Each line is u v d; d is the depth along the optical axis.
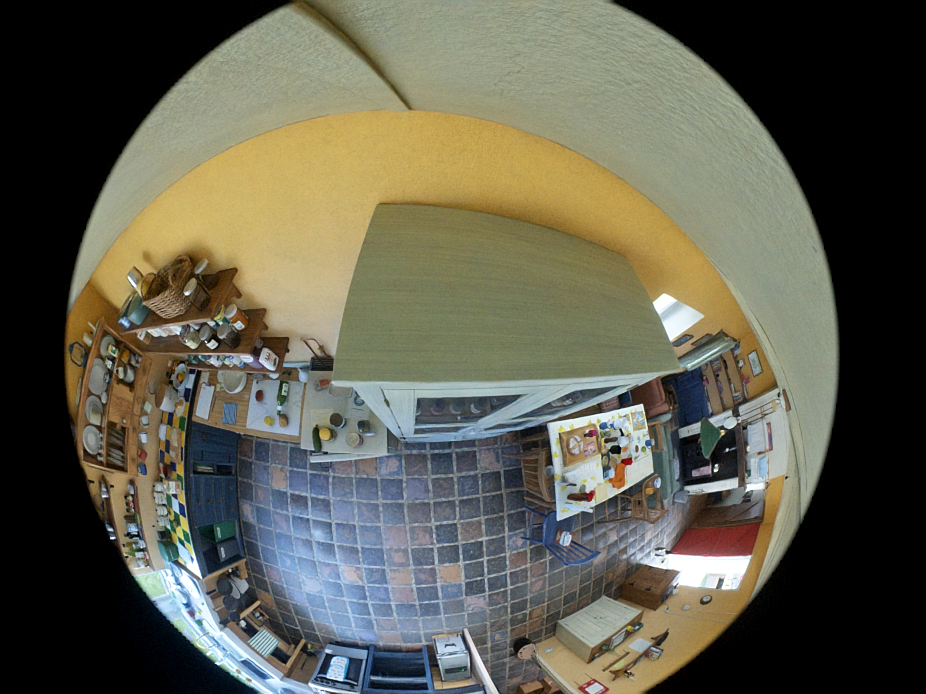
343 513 1.671
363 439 1.122
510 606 1.370
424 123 0.302
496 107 0.162
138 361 0.494
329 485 1.769
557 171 0.405
